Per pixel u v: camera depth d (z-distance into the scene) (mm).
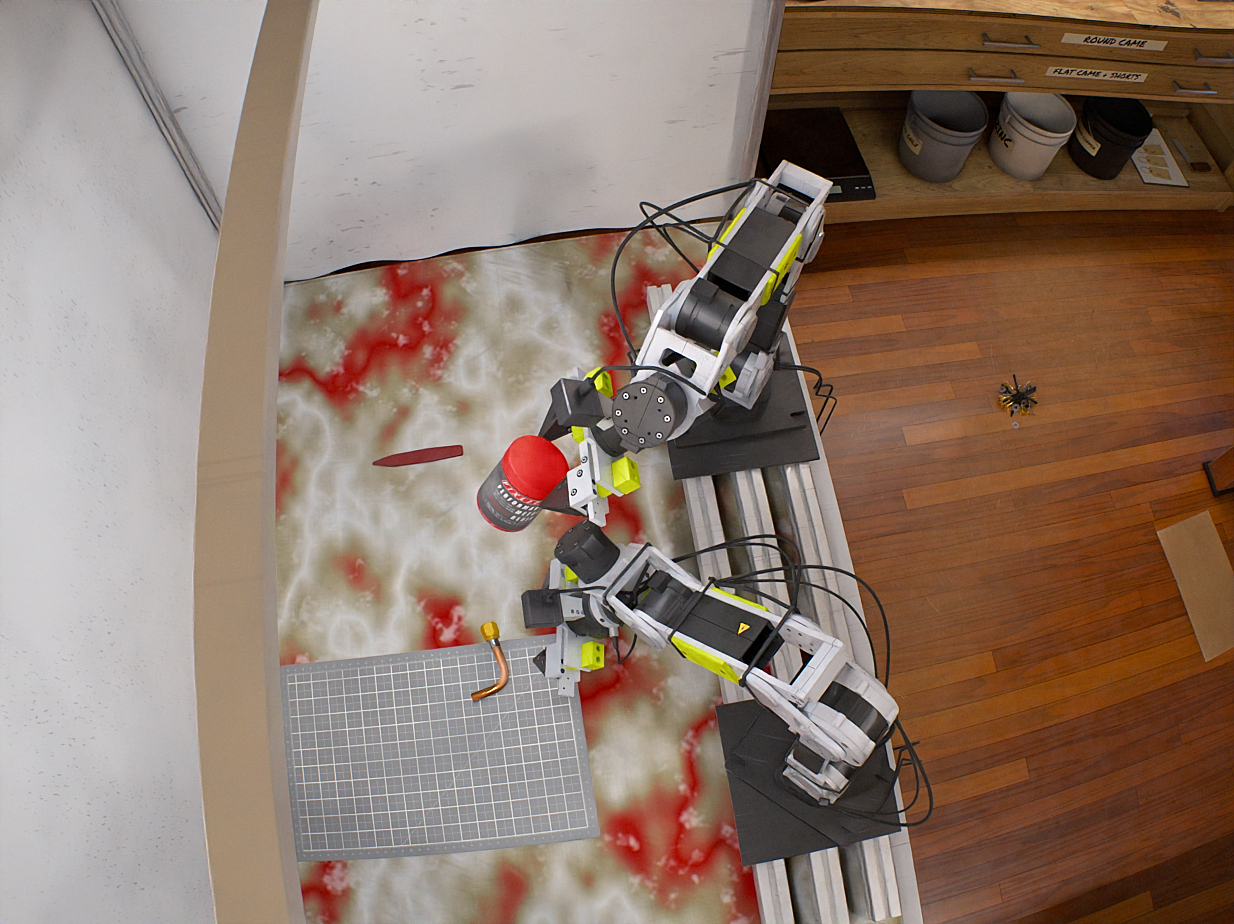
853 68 1844
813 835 1075
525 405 1375
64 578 746
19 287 701
